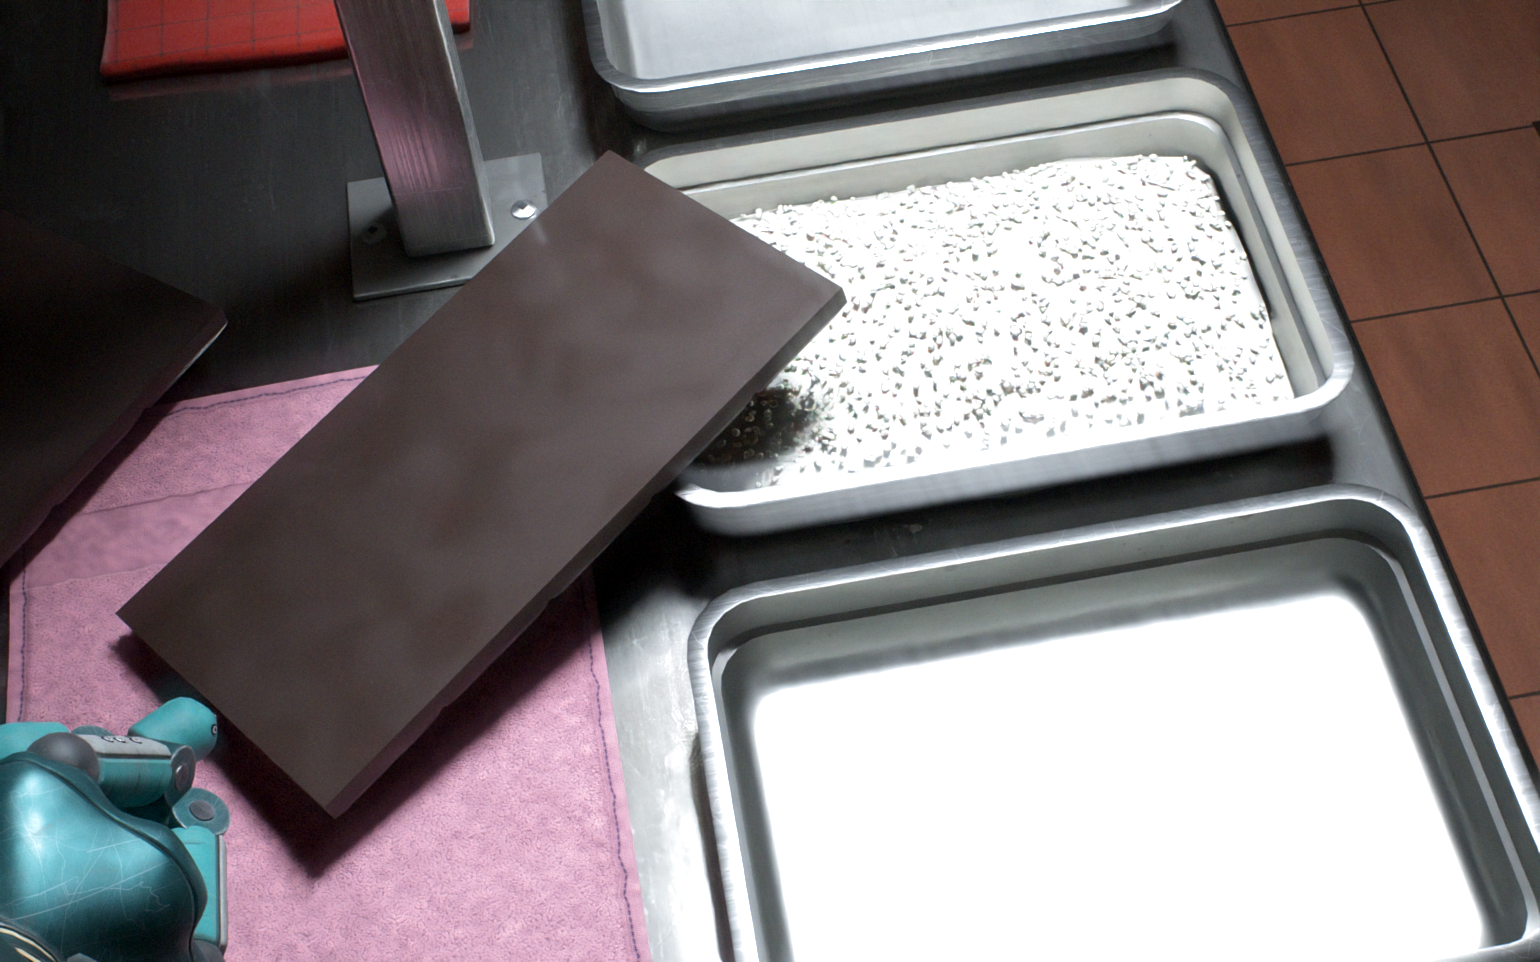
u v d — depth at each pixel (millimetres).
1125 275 944
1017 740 834
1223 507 840
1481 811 789
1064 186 980
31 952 538
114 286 951
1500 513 1860
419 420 884
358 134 1047
